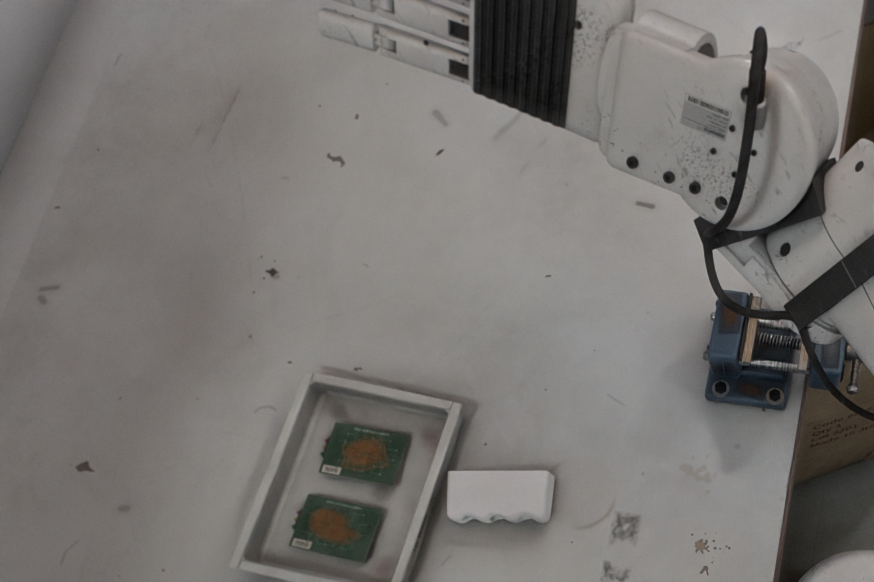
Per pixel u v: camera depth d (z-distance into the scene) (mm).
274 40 769
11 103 732
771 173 375
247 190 731
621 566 654
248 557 633
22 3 729
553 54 402
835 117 426
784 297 431
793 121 358
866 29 1040
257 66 762
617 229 726
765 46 325
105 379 687
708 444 679
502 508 639
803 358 632
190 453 672
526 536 659
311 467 666
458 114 752
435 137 746
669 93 363
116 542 654
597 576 652
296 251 717
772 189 380
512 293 710
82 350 693
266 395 685
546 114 422
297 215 726
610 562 655
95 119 747
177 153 739
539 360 695
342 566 647
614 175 739
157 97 753
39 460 669
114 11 775
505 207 730
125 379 687
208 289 707
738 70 350
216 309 703
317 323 701
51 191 729
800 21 782
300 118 749
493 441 678
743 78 351
